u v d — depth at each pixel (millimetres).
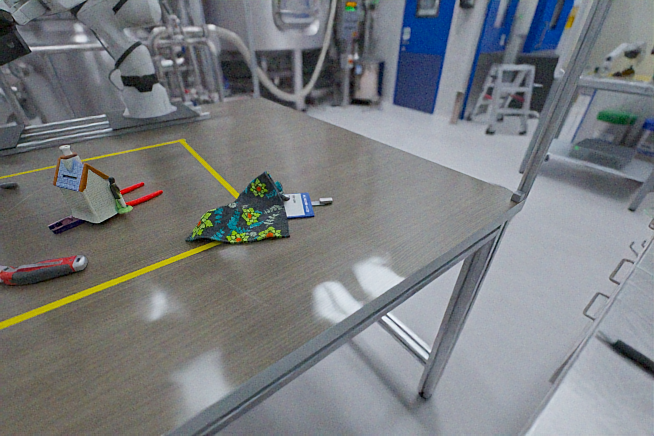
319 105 4993
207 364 322
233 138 948
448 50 3947
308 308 385
